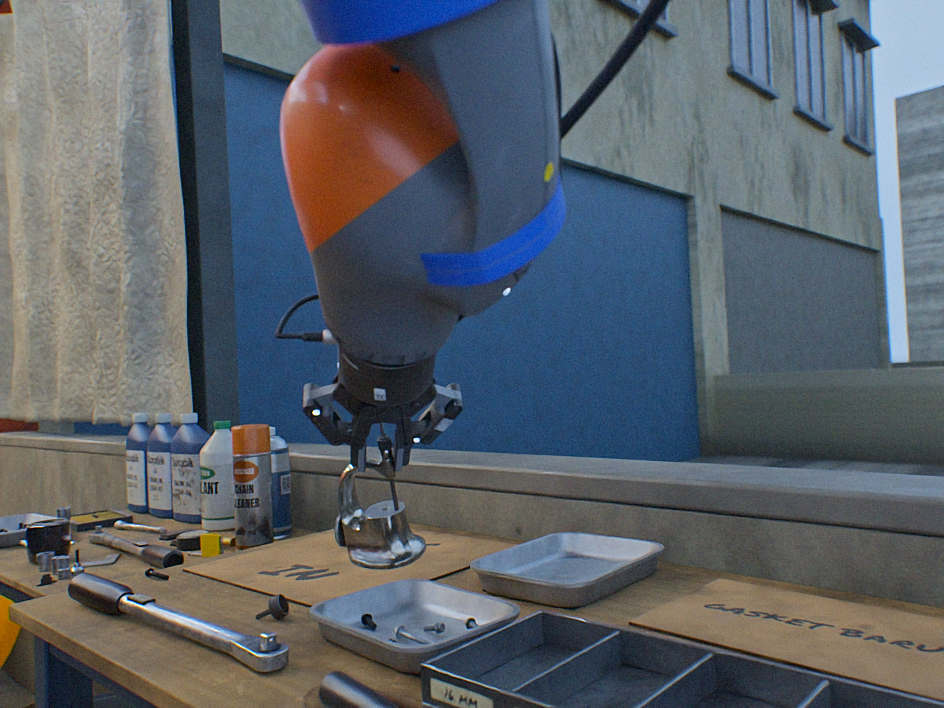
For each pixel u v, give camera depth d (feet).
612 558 3.047
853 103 41.172
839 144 39.350
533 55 1.140
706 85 28.207
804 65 35.835
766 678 1.728
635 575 2.726
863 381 23.985
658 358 25.186
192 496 5.123
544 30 1.158
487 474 3.798
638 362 24.266
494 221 1.263
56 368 8.451
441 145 1.309
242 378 13.886
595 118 22.550
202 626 2.304
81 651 2.413
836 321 38.686
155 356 6.358
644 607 2.472
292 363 14.686
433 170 1.300
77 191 7.972
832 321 38.230
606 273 23.109
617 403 23.227
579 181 22.311
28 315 8.531
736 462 25.244
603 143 22.808
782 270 33.659
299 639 2.330
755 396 26.357
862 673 1.872
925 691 1.765
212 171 6.211
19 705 8.429
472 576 2.942
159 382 6.282
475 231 1.267
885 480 2.817
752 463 24.829
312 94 1.304
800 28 35.638
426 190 1.301
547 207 1.349
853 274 40.993
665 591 2.635
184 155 6.237
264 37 14.277
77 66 7.928
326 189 1.335
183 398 6.040
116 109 7.151
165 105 6.289
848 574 2.645
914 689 1.777
